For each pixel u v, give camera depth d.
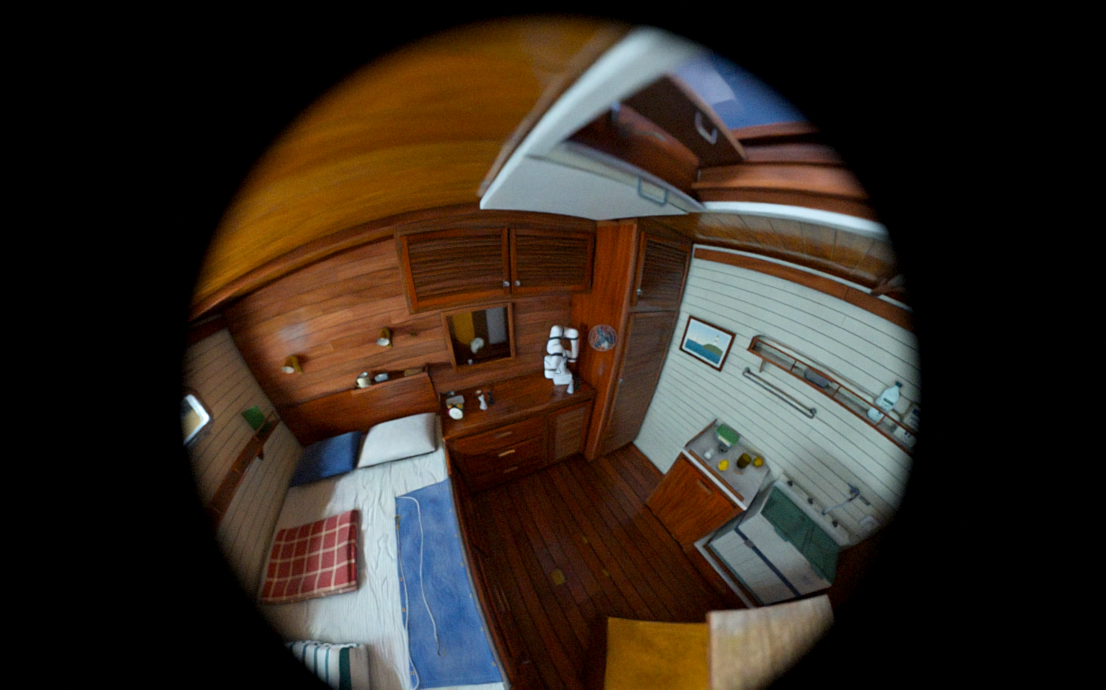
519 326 1.583
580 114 0.160
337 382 1.095
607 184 0.403
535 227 1.014
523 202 0.611
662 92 0.158
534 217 0.978
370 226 0.529
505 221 0.931
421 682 0.303
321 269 0.742
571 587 1.130
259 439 0.638
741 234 0.654
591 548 1.373
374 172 0.238
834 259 0.370
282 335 0.751
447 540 0.833
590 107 0.144
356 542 0.698
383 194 0.353
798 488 0.736
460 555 0.773
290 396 0.921
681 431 1.651
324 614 0.378
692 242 1.117
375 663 0.308
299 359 0.877
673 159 0.342
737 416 1.158
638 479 1.896
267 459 0.708
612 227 1.038
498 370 1.704
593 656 0.652
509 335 1.573
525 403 1.514
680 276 1.209
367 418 1.318
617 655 0.464
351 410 1.220
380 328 1.105
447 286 0.971
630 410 1.799
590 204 0.611
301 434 1.053
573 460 2.108
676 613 0.890
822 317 0.573
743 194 0.316
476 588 0.690
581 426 1.811
